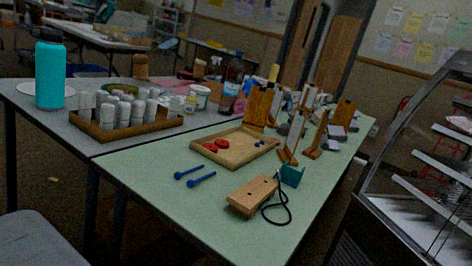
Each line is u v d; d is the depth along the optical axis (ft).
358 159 11.671
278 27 13.002
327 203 7.808
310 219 2.579
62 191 5.552
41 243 2.044
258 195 2.470
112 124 2.985
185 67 20.502
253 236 2.167
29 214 2.244
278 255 2.042
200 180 2.671
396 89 10.906
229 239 2.070
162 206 2.223
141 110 3.250
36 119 3.027
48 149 6.779
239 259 1.912
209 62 19.328
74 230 4.747
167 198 2.334
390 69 10.892
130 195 2.337
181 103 4.867
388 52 10.849
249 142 3.941
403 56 10.608
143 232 4.527
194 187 2.588
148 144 3.144
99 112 3.276
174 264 4.628
